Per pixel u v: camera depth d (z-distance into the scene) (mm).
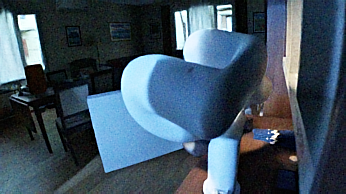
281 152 731
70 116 1820
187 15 5863
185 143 651
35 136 2616
